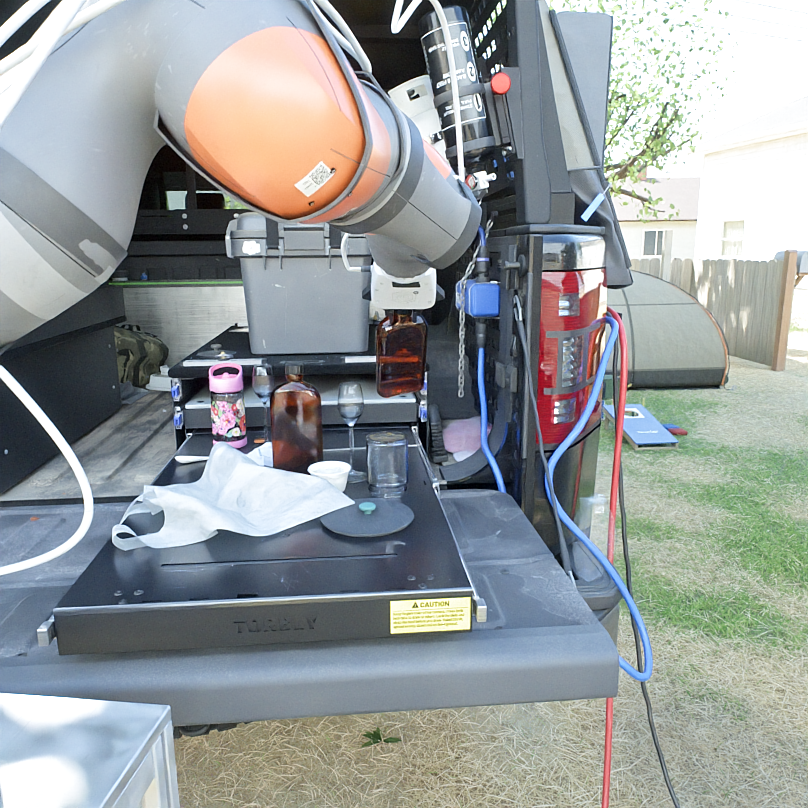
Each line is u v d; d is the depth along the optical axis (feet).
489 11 5.173
